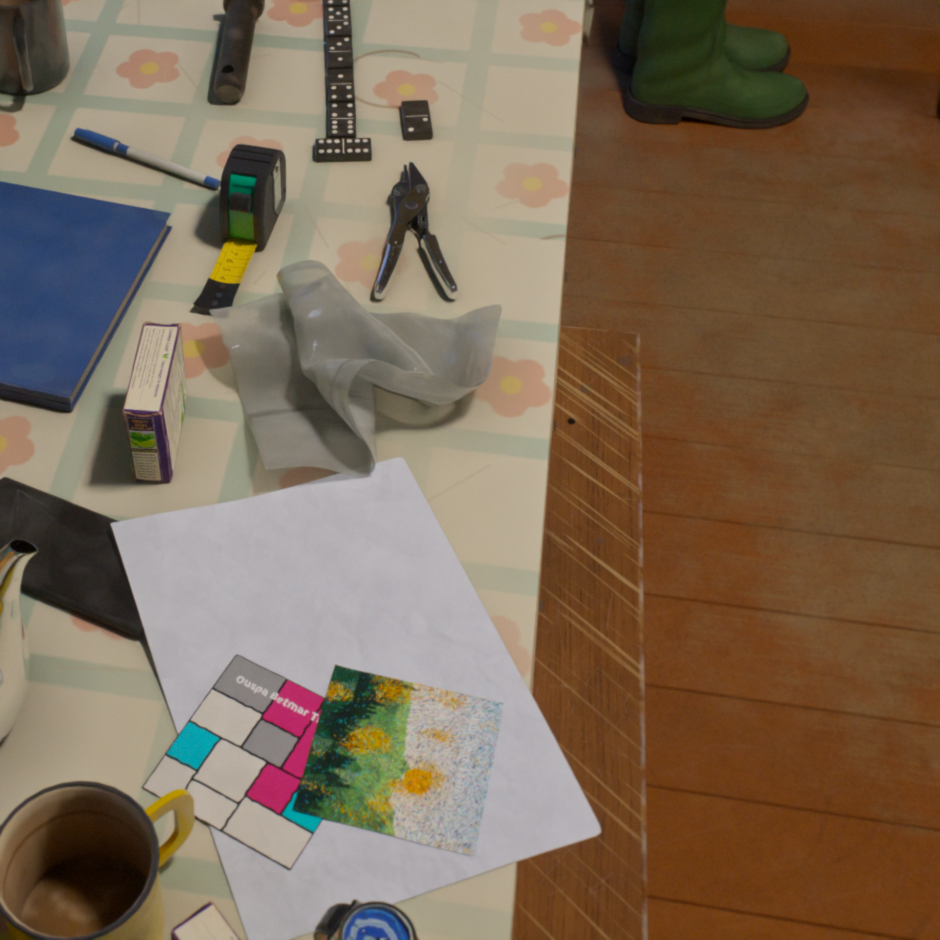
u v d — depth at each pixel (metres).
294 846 0.873
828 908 1.598
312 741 0.918
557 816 0.882
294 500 1.051
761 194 2.403
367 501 1.049
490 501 1.045
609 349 1.570
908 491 1.979
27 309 1.172
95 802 0.827
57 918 0.846
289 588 1.000
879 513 1.956
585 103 2.585
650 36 2.429
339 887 0.855
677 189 2.419
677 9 2.379
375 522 1.035
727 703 1.772
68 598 0.990
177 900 0.855
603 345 1.574
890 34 2.692
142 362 1.050
